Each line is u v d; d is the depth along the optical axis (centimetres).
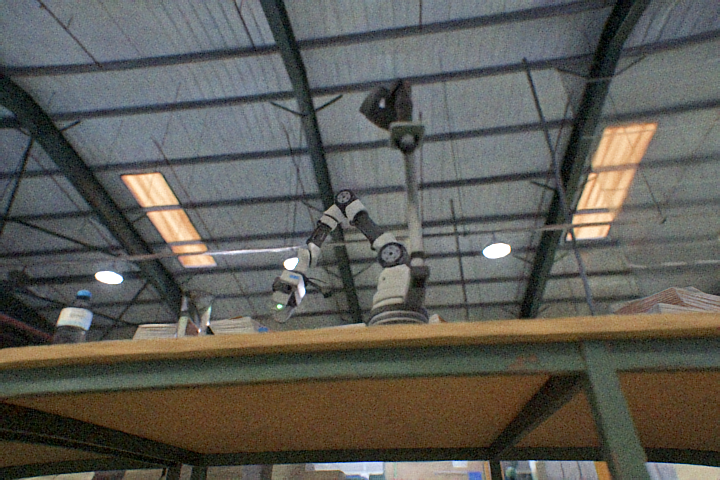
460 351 73.0
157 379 77.6
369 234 116.6
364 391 101.9
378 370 73.1
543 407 96.7
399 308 96.8
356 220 120.6
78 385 79.1
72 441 135.7
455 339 72.0
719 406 109.8
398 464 725.7
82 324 96.5
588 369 68.4
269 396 105.2
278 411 119.9
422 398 107.8
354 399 108.7
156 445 158.8
